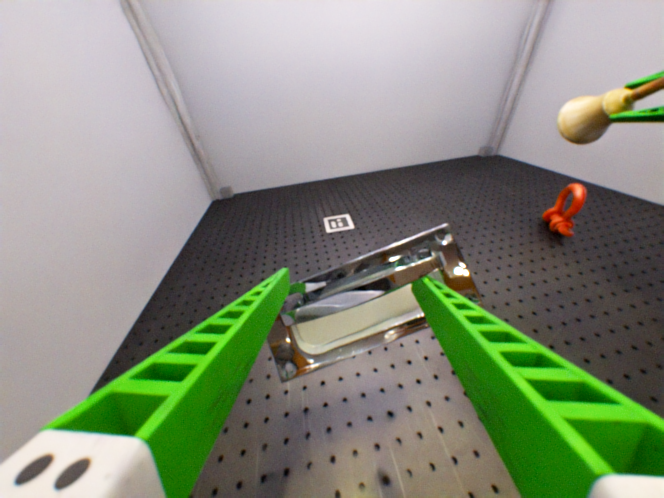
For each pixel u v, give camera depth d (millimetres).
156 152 558
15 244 260
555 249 451
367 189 788
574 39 642
